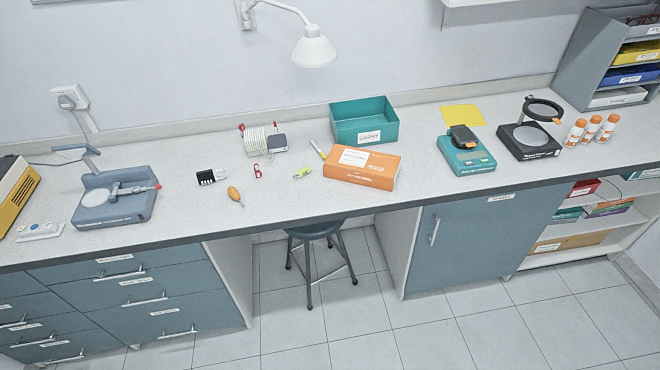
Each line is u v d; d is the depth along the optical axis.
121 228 1.113
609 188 1.490
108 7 1.097
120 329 1.466
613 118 1.234
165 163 1.336
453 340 1.641
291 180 1.238
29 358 1.511
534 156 1.238
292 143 1.391
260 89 1.389
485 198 1.244
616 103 1.458
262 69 1.331
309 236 1.386
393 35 1.324
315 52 0.960
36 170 1.340
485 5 1.302
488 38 1.402
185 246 1.145
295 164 1.299
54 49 1.156
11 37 1.110
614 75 1.441
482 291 1.810
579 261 1.911
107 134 1.393
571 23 1.418
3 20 1.073
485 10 1.316
